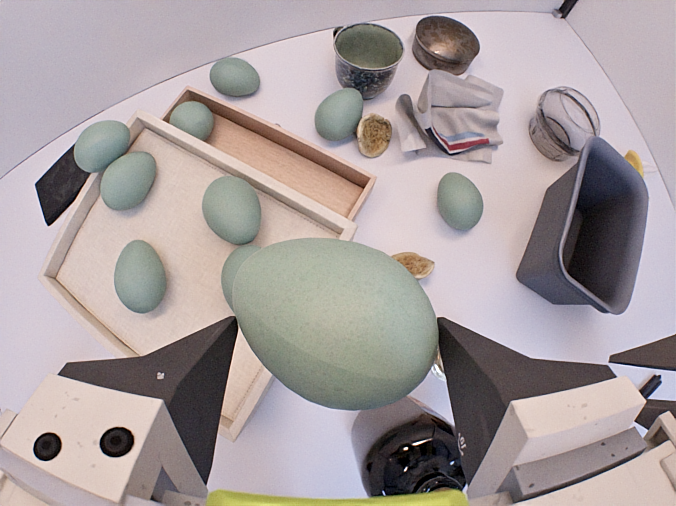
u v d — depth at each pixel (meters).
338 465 0.394
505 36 0.563
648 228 0.499
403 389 0.106
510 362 0.085
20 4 0.198
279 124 0.484
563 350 0.442
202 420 0.084
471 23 0.562
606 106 0.552
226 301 0.326
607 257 0.380
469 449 0.084
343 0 0.474
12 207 0.429
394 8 0.523
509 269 0.462
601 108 0.548
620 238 0.370
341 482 0.389
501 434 0.067
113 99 0.467
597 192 0.426
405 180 0.478
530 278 0.415
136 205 0.358
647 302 0.468
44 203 0.420
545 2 0.564
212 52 0.484
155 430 0.058
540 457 0.059
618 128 0.542
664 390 0.434
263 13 0.447
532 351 0.439
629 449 0.054
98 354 0.399
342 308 0.099
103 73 0.404
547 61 0.559
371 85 0.444
